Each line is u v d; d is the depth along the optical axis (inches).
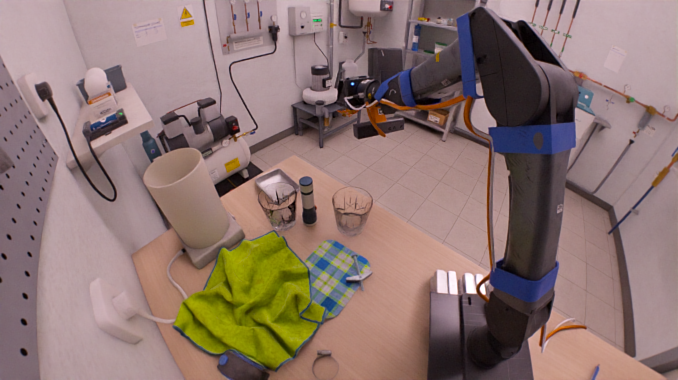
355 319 14.89
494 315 9.34
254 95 78.00
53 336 4.05
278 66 79.42
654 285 31.51
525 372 9.82
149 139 50.73
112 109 18.37
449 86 10.65
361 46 107.48
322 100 83.45
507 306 8.50
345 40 94.40
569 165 75.35
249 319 14.27
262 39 68.63
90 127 14.04
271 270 17.42
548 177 6.52
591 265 50.96
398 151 93.43
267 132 90.75
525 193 7.39
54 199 8.40
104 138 14.22
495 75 6.97
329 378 11.83
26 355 2.36
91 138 13.81
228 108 72.52
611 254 52.90
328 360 12.70
